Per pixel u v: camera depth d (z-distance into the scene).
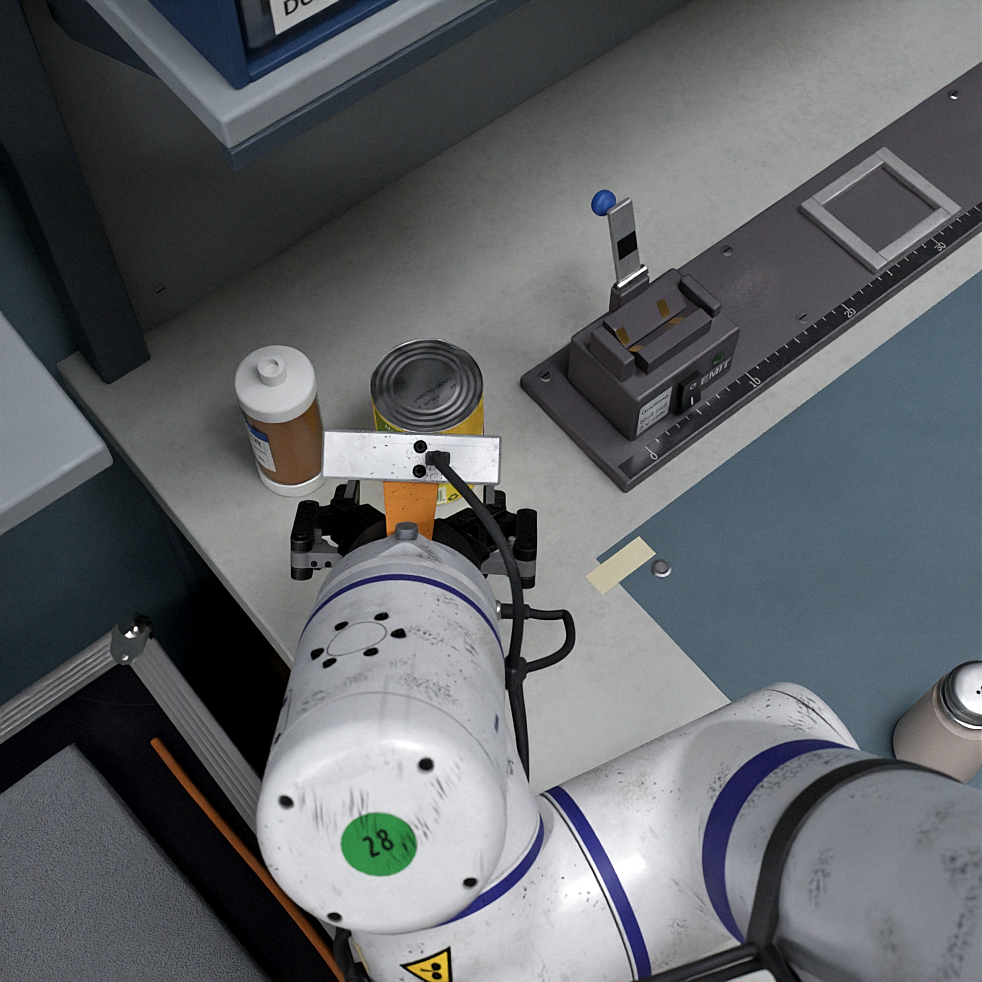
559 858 0.656
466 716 0.588
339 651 0.621
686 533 1.035
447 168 1.204
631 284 1.020
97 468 0.710
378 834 0.568
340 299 1.138
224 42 0.627
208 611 1.427
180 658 1.627
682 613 1.004
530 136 1.220
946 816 0.489
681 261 1.154
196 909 1.136
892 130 1.202
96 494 1.297
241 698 1.651
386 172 1.179
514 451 1.069
